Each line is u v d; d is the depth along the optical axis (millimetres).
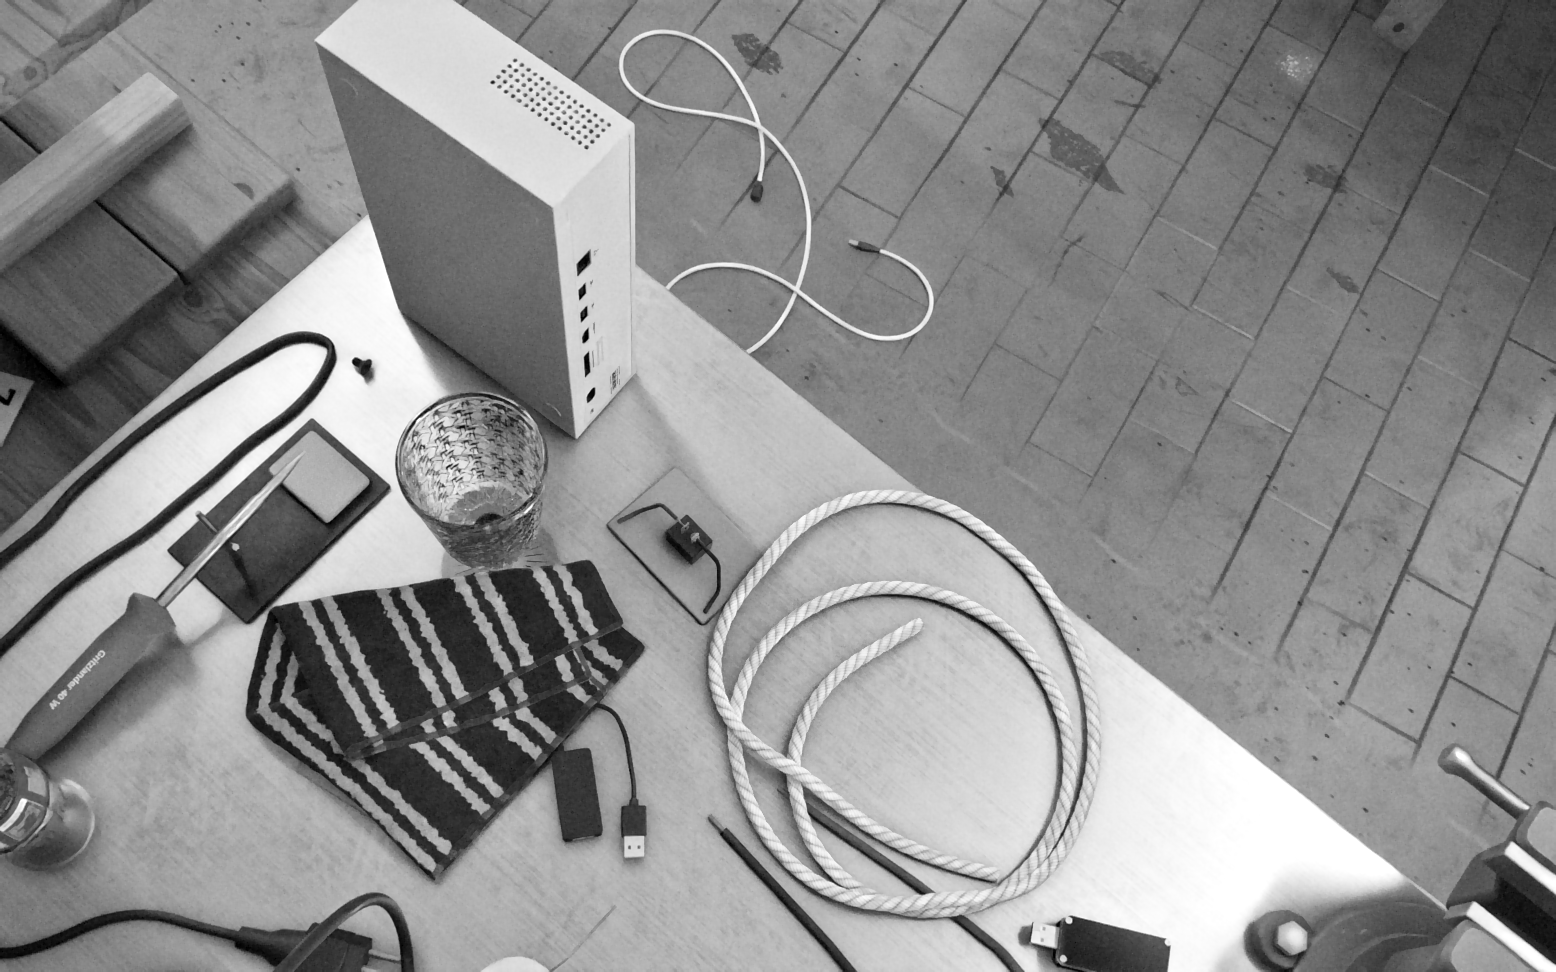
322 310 983
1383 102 2191
